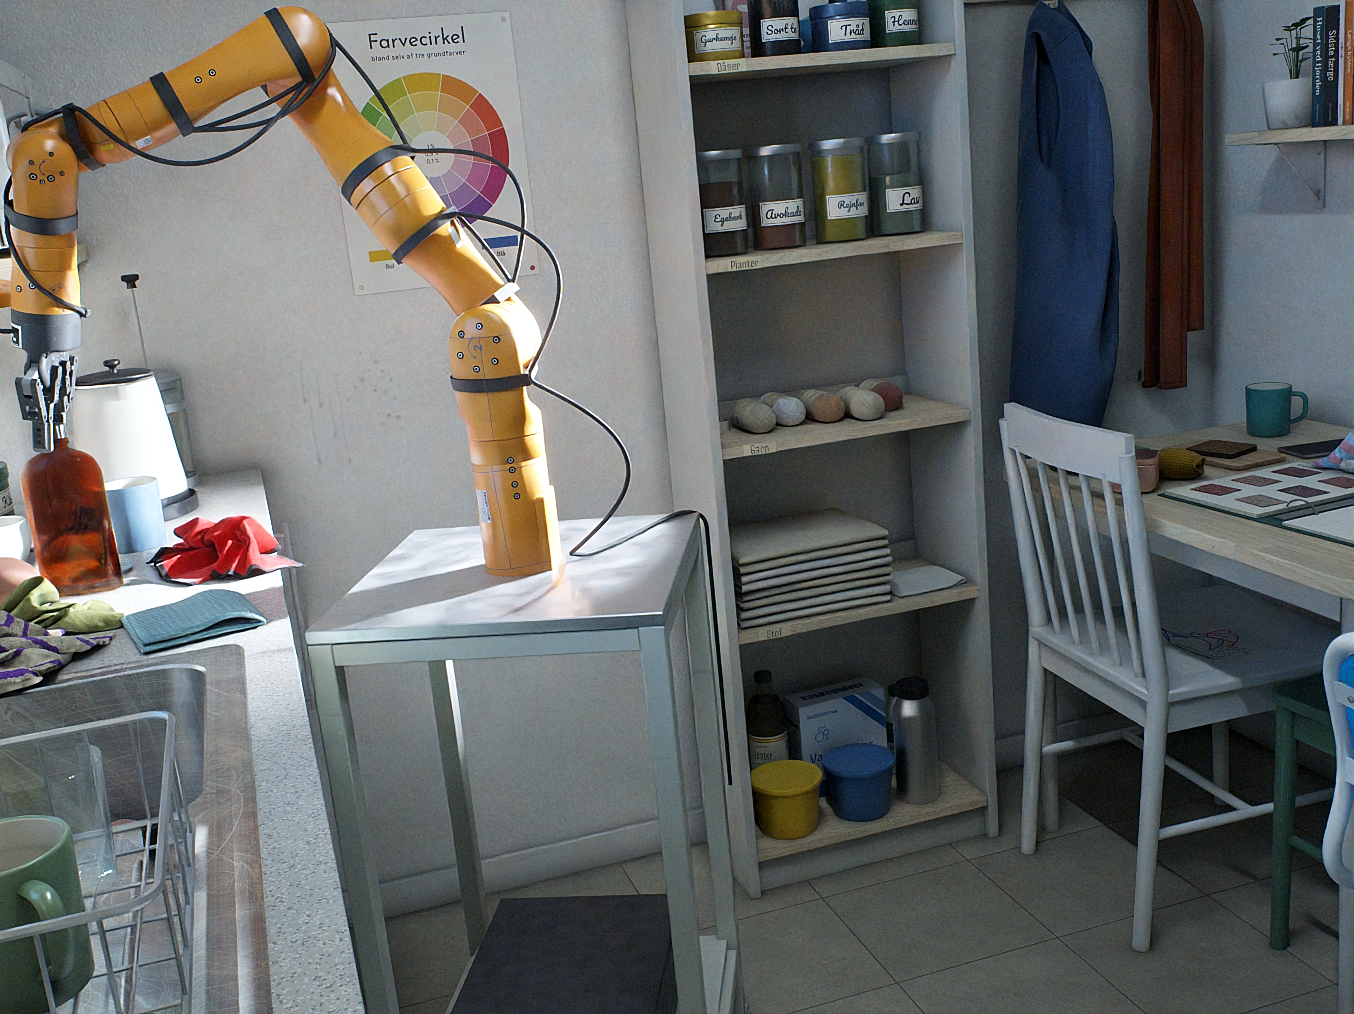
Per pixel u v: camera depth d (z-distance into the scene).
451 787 2.077
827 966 2.386
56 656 1.439
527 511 1.715
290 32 1.636
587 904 2.030
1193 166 2.798
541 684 2.695
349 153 1.679
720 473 2.428
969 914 2.502
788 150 2.420
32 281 1.597
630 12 2.445
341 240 2.416
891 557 2.590
